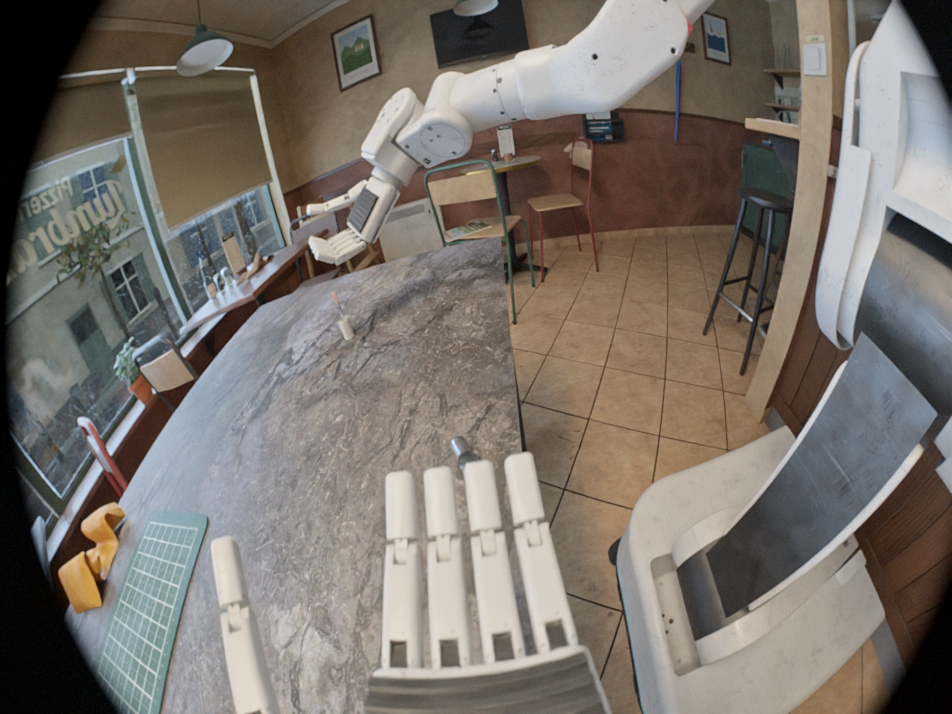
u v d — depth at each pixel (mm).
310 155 2064
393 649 79
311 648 141
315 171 2145
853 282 124
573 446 1098
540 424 1208
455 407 331
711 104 1845
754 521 235
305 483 270
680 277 1901
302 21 1393
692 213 2403
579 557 779
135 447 617
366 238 415
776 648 209
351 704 112
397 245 2468
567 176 2298
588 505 905
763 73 1551
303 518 236
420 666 75
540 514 122
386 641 79
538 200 2123
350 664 136
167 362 586
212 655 107
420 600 100
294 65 1611
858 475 112
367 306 580
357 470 280
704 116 1911
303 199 2256
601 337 1557
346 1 1395
